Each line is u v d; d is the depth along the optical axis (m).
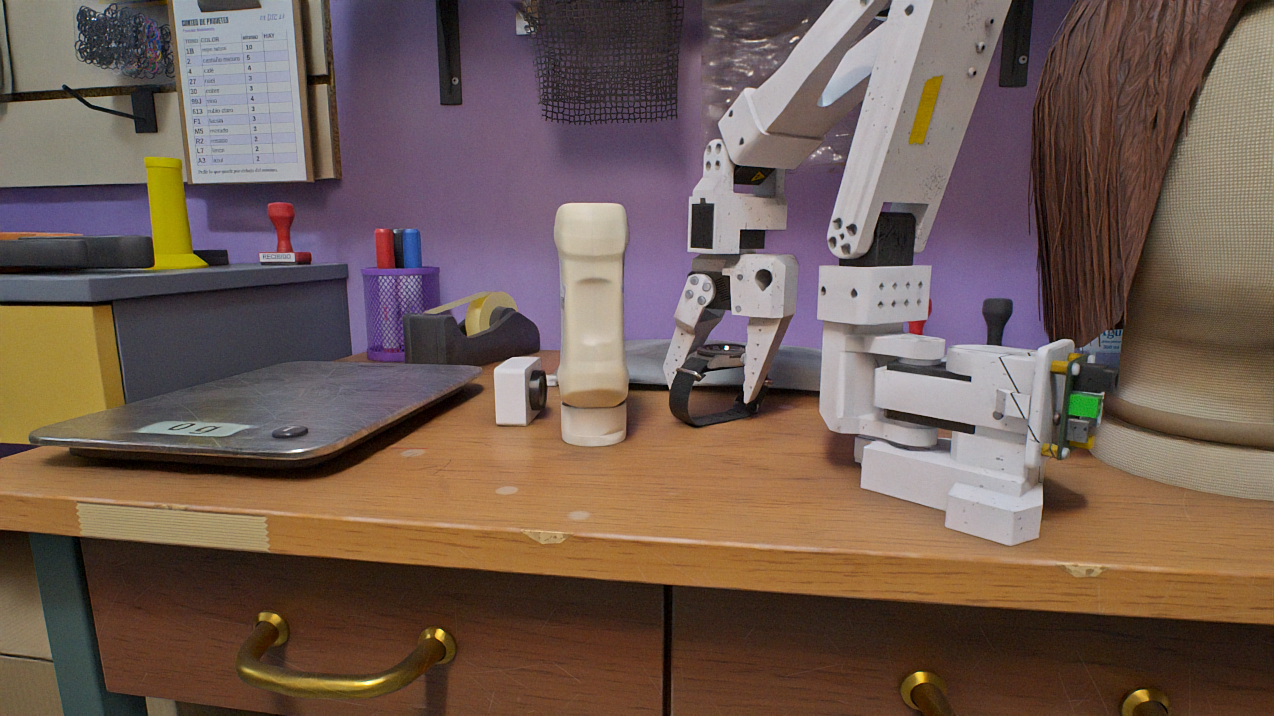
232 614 0.357
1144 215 0.302
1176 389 0.342
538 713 0.338
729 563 0.276
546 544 0.287
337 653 0.350
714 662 0.318
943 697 0.290
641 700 0.328
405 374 0.526
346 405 0.425
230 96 0.735
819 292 0.345
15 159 0.828
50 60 0.796
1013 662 0.296
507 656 0.335
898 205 0.349
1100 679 0.291
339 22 0.752
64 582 0.371
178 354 0.563
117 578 0.365
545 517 0.300
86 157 0.812
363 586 0.340
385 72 0.754
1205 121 0.286
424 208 0.776
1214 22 0.277
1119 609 0.255
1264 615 0.247
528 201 0.756
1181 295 0.315
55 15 0.784
